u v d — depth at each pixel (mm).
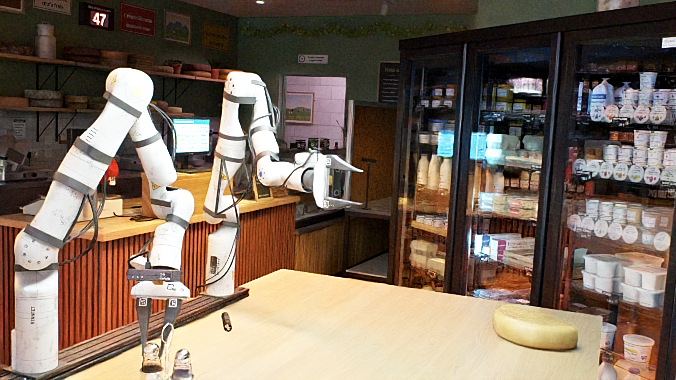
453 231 3401
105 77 6783
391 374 1711
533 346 1958
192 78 7517
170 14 7603
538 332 1945
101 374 1613
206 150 4183
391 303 2372
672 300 2286
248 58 8882
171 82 7748
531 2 4068
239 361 1746
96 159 1495
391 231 3917
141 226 3520
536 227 2866
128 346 1782
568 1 3980
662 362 2321
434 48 3524
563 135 2727
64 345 3461
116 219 3695
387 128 6459
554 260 2774
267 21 8720
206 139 4172
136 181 6469
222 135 2114
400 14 7969
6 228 3570
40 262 1474
